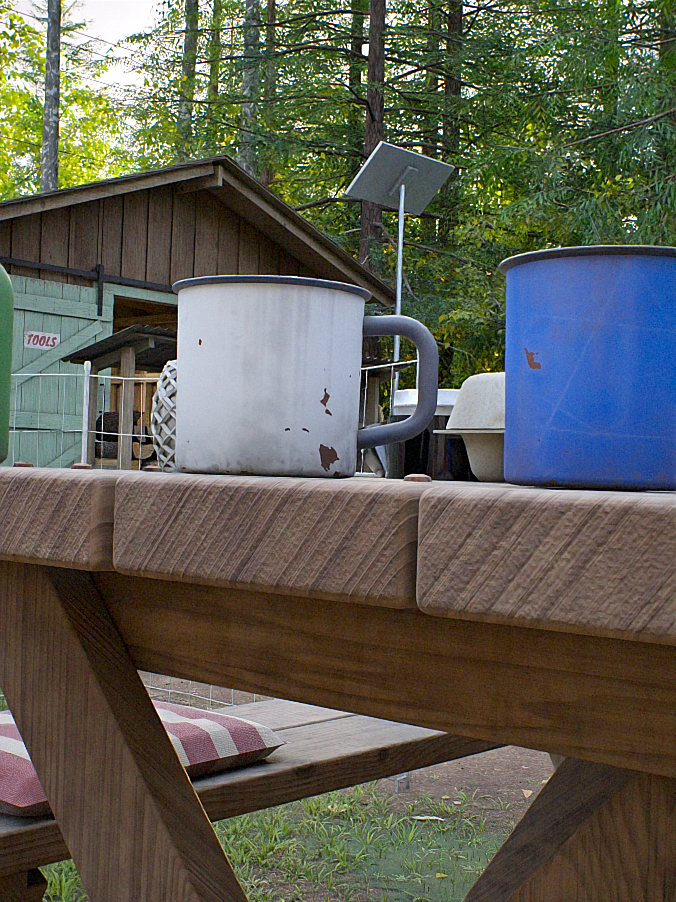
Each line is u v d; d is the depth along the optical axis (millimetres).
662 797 593
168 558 443
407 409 1156
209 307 520
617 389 422
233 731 1280
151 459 7785
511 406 452
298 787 1303
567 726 585
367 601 383
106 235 9299
